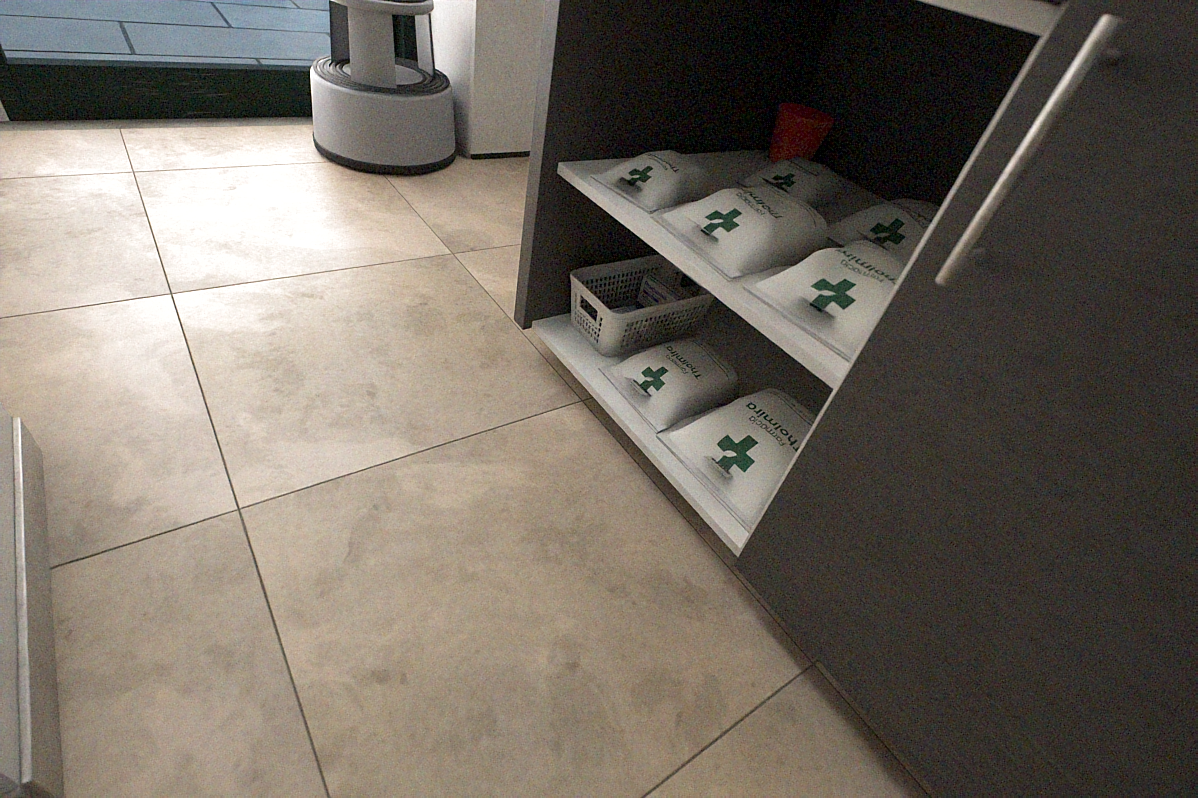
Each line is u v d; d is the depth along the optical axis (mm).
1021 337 467
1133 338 411
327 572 802
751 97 1117
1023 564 513
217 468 894
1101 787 511
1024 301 459
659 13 901
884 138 1094
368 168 1721
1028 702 543
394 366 1133
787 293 736
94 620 706
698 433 963
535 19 1773
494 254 1516
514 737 692
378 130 1663
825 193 1033
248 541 816
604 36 875
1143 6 364
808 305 718
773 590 784
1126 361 418
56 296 1112
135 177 1488
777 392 1015
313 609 761
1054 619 505
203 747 632
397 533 865
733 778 701
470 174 1861
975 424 514
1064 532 480
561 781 667
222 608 742
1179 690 445
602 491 993
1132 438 427
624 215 870
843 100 1137
